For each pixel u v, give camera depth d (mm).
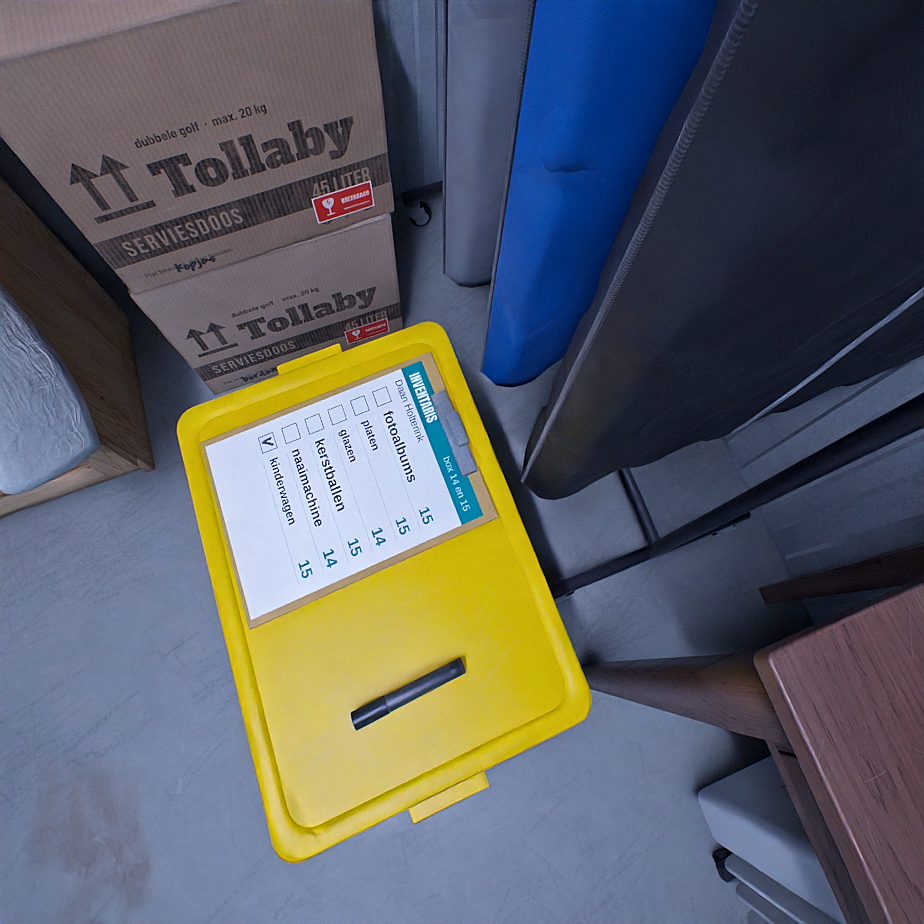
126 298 1314
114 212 761
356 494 648
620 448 534
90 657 1076
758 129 210
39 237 993
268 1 615
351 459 661
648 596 1136
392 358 711
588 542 1167
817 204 246
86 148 674
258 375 1240
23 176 1023
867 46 173
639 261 298
